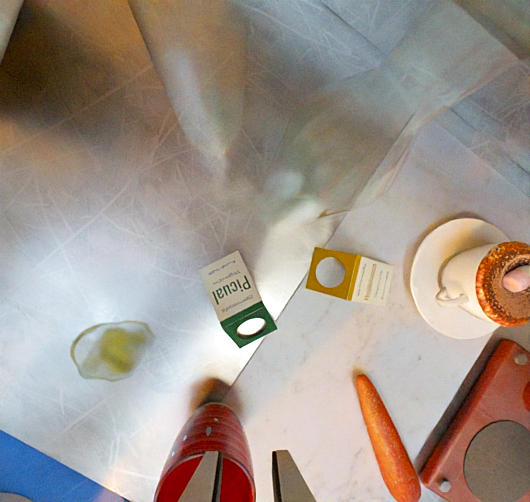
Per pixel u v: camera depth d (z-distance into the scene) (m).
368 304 0.347
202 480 0.117
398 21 0.305
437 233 0.338
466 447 0.349
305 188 0.339
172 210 0.321
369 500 0.351
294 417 0.338
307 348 0.339
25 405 0.306
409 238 0.352
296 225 0.338
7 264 0.302
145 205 0.318
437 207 0.356
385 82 0.349
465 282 0.294
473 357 0.365
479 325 0.349
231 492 0.271
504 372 0.354
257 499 0.334
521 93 0.294
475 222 0.343
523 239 0.371
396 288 0.351
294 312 0.336
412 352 0.355
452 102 0.350
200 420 0.273
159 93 0.318
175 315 0.323
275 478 0.120
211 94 0.325
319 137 0.340
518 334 0.376
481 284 0.279
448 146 0.357
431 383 0.359
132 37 0.314
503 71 0.286
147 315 0.320
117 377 0.317
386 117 0.350
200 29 0.322
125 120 0.314
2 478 0.402
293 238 0.338
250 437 0.332
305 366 0.339
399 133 0.352
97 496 0.417
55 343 0.309
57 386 0.309
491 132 0.353
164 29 0.318
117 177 0.314
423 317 0.336
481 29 0.267
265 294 0.335
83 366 0.312
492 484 0.352
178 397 0.325
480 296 0.280
